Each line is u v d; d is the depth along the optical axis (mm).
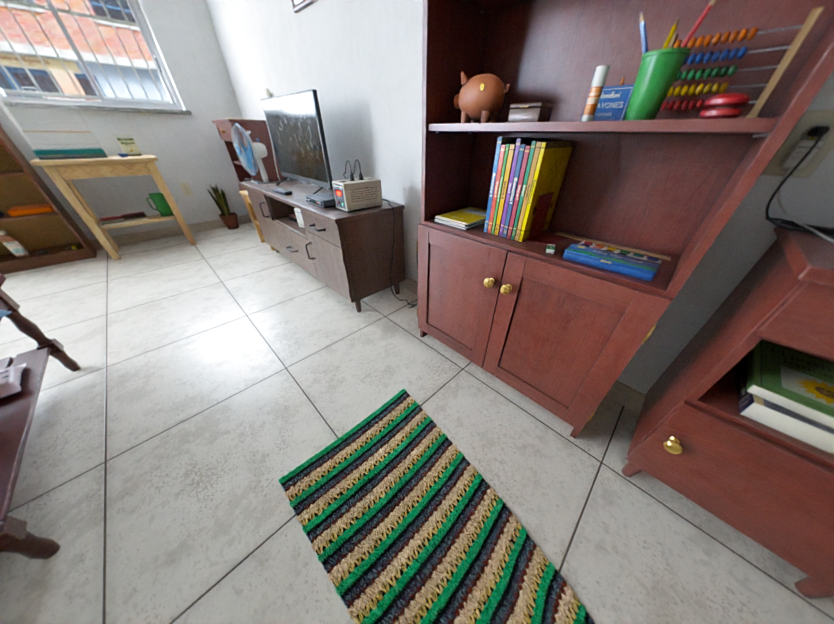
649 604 576
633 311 592
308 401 1000
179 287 1716
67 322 1391
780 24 481
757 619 560
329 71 1412
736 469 543
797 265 397
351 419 939
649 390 888
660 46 588
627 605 574
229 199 2737
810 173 529
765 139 412
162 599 573
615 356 661
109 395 1012
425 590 584
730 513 586
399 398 1012
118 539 656
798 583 596
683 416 573
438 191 959
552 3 682
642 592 591
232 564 621
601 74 534
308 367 1145
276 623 547
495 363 988
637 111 500
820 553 502
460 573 610
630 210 743
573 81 716
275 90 1896
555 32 701
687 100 547
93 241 2200
